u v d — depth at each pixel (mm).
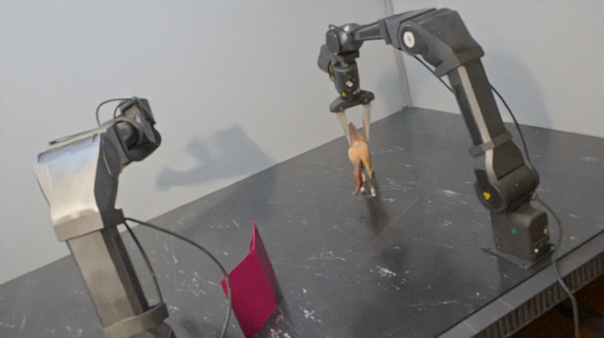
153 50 1275
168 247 1162
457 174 1064
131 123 766
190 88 1342
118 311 511
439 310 675
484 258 755
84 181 507
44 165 518
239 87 1402
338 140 1560
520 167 702
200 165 1412
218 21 1328
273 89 1449
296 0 1408
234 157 1451
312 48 1469
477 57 669
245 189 1386
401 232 903
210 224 1219
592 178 881
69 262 1264
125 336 510
